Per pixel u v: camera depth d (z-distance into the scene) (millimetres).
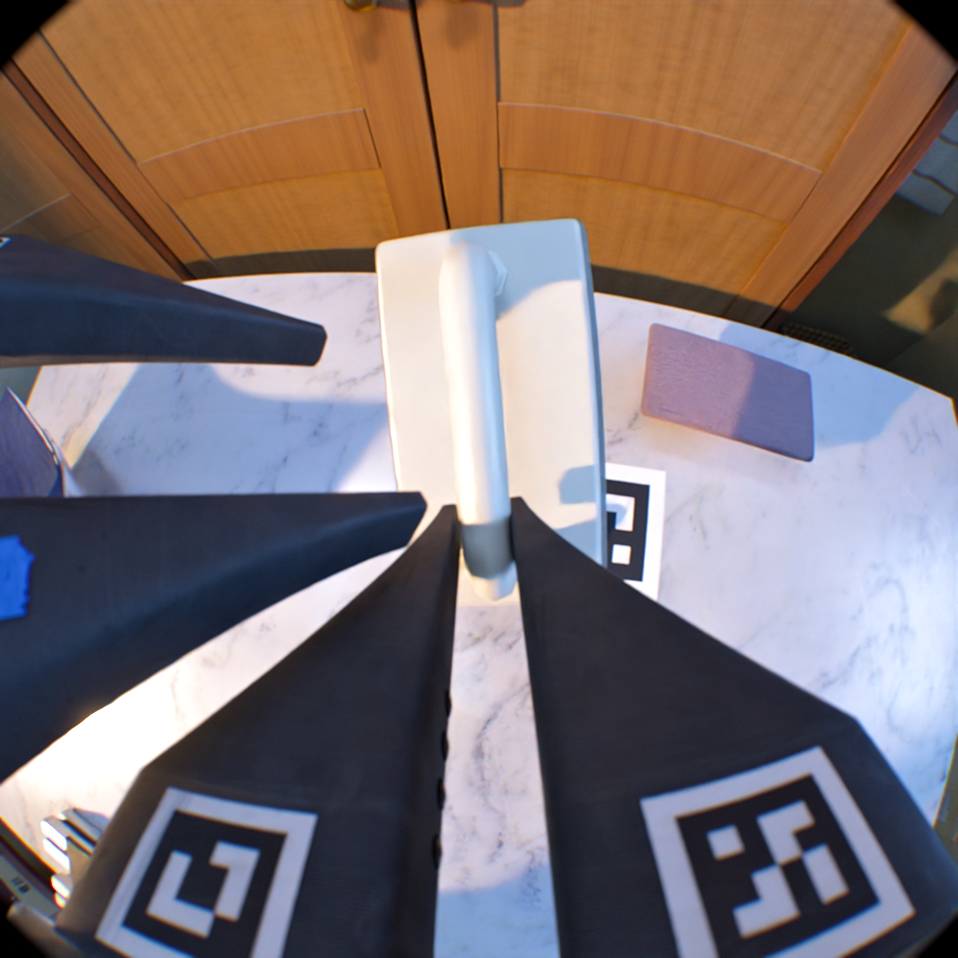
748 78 184
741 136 235
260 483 290
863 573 248
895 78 122
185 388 316
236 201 369
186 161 299
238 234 423
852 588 247
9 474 237
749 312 439
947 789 303
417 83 241
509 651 255
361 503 57
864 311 815
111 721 249
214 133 275
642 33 177
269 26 180
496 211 375
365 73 231
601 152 287
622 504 273
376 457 290
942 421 272
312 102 258
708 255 377
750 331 301
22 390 748
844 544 255
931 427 272
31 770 233
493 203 365
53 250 55
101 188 310
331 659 52
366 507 57
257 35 185
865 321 847
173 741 245
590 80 225
